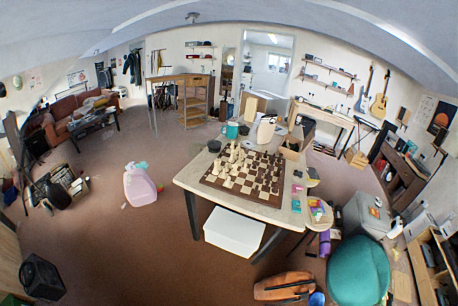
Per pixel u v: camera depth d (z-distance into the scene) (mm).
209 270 877
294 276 527
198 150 2154
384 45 730
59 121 1869
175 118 2898
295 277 521
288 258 963
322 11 803
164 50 3170
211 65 2980
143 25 1766
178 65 3277
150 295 627
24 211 613
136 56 3408
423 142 945
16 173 761
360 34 857
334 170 2020
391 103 1604
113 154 1874
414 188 932
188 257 945
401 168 1226
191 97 2877
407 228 807
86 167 1547
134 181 1110
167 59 3290
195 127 2784
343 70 1812
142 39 3185
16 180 686
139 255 870
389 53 806
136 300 562
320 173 1934
